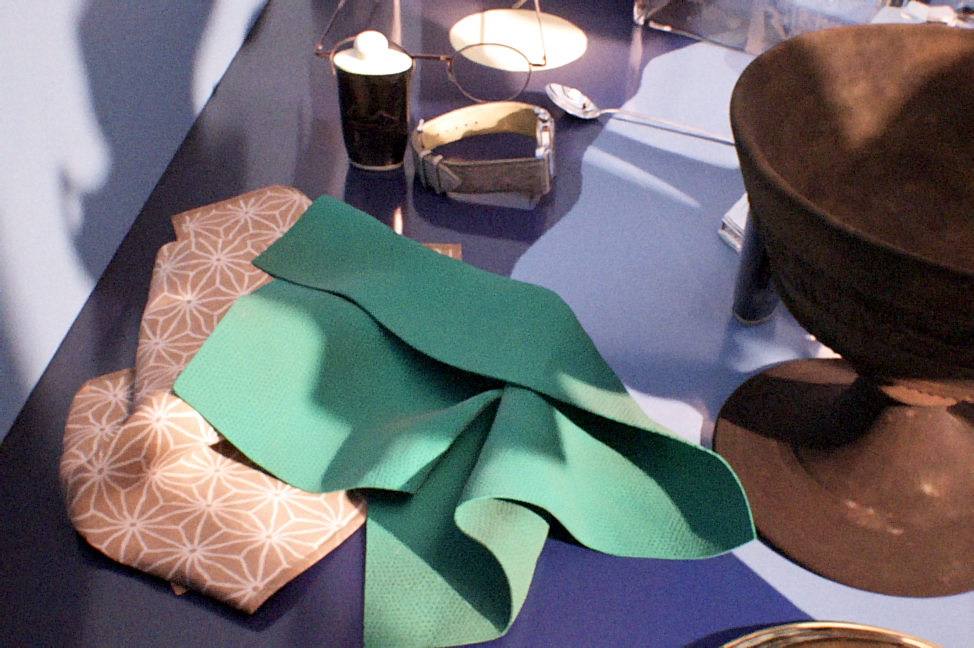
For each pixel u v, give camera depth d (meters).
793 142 0.418
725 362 0.513
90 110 0.513
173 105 0.621
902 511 0.429
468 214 0.596
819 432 0.450
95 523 0.413
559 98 0.683
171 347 0.484
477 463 0.422
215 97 0.682
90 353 0.501
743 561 0.426
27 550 0.417
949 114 0.436
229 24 0.706
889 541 0.425
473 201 0.606
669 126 0.676
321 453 0.456
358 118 0.603
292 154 0.636
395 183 0.617
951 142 0.439
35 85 0.458
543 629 0.399
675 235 0.589
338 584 0.411
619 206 0.608
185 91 0.638
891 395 0.413
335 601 0.405
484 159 0.639
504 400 0.450
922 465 0.431
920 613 0.410
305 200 0.579
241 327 0.451
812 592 0.416
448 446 0.440
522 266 0.563
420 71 0.718
